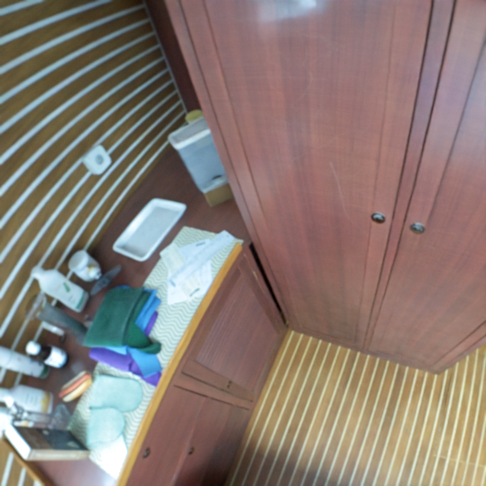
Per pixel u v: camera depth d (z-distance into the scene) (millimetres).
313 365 1435
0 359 456
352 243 695
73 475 478
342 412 1318
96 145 730
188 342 656
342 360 1445
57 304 697
